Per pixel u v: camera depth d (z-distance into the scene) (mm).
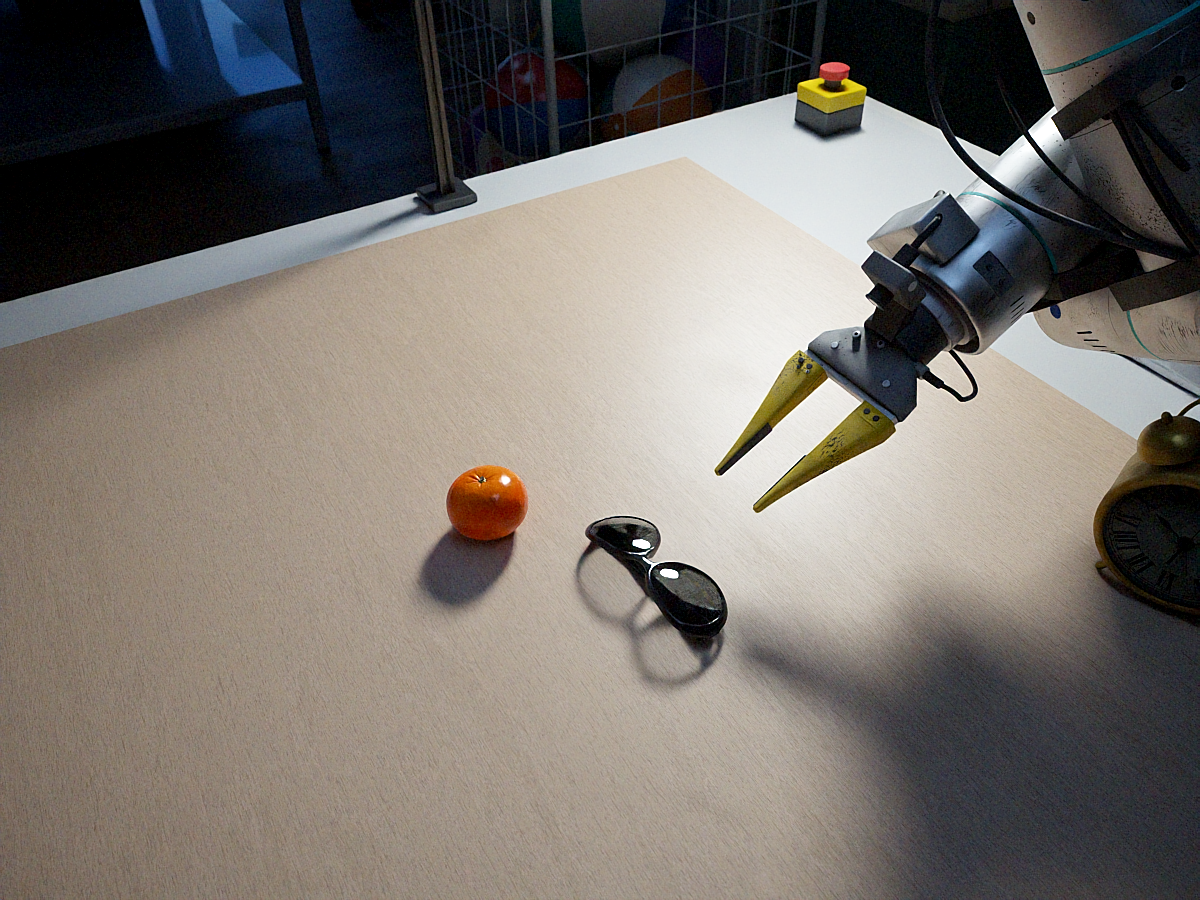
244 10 4359
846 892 559
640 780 617
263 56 3189
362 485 836
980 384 918
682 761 626
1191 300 622
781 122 1401
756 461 844
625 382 937
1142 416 876
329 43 3980
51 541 796
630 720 651
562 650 696
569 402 916
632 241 1147
